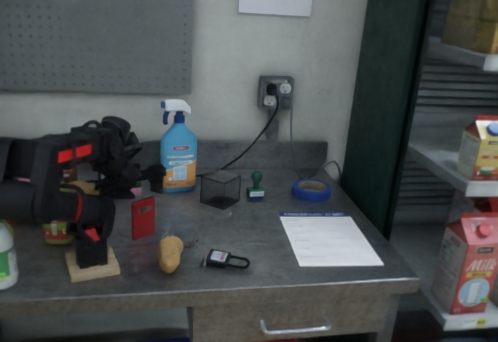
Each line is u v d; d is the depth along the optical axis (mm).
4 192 691
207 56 1449
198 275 1000
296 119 1576
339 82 1558
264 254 1095
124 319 1727
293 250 1119
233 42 1448
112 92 1434
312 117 1584
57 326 1685
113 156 951
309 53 1505
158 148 1498
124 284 953
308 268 1054
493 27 996
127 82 1406
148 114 1478
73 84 1382
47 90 1372
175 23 1397
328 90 1561
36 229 1126
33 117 1417
